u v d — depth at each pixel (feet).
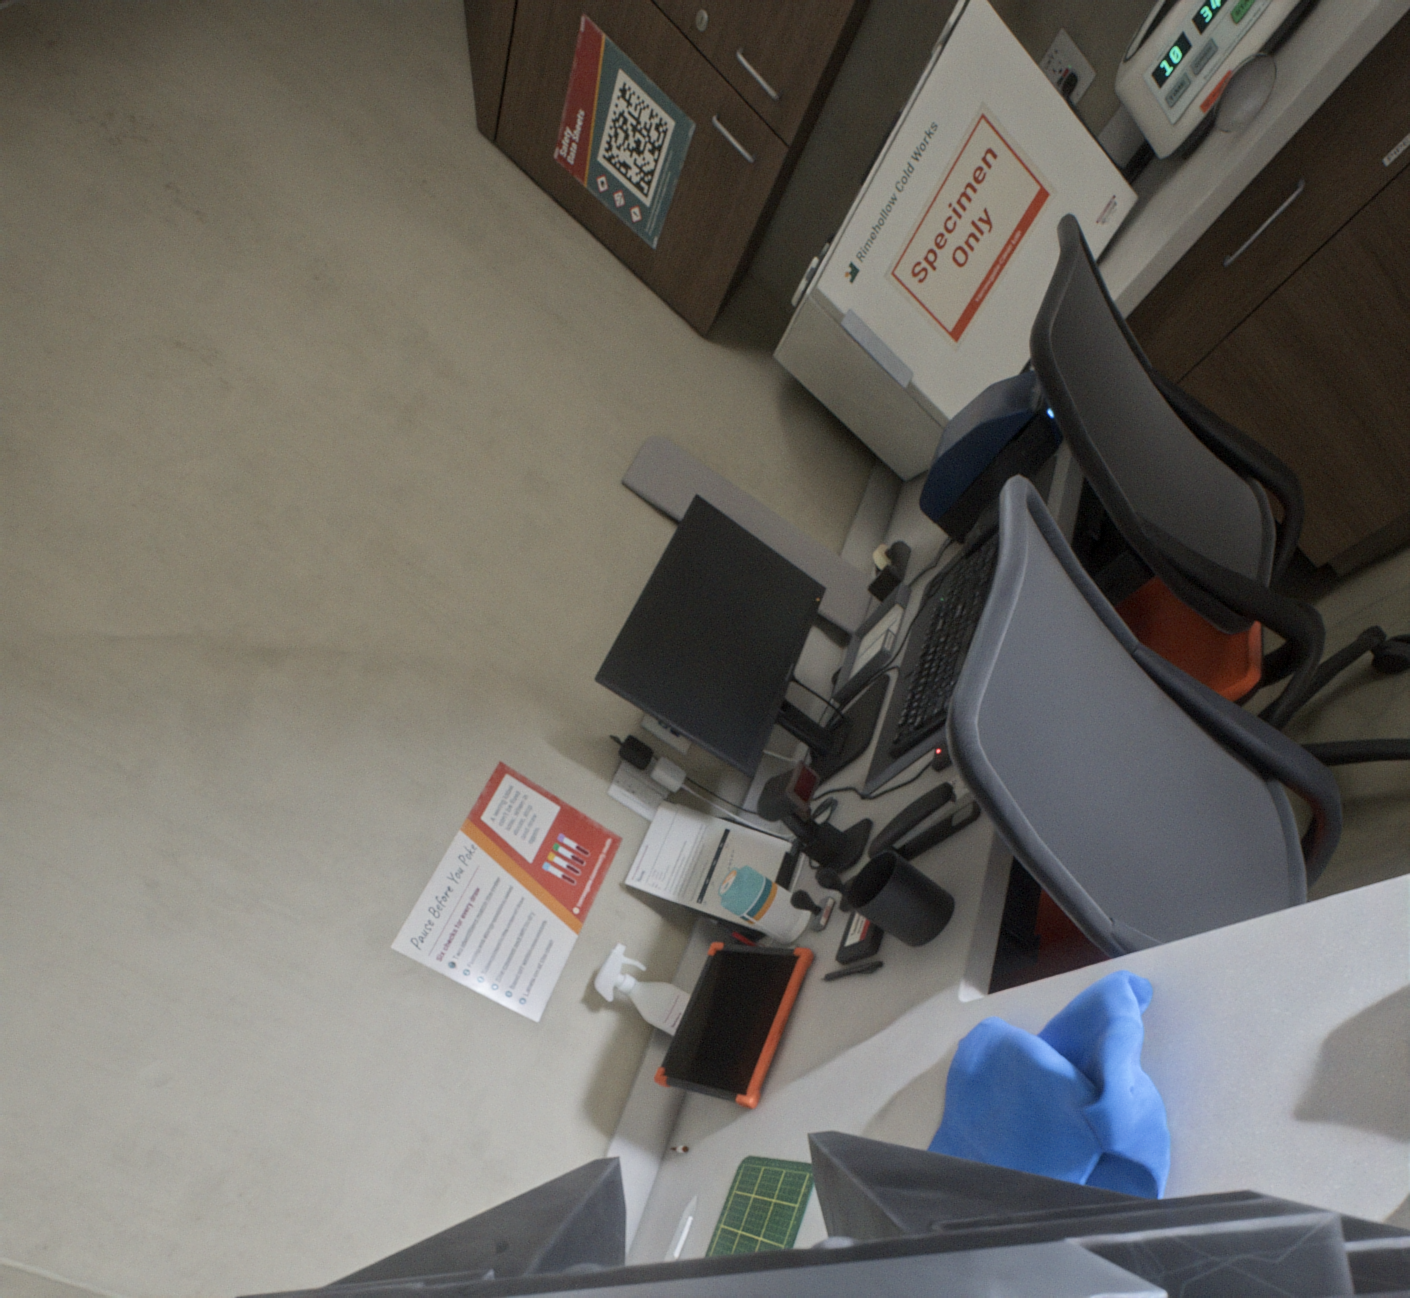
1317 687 4.419
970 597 3.685
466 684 4.123
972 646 1.889
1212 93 3.877
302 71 4.567
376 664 3.904
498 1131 3.641
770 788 3.460
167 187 3.974
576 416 4.965
